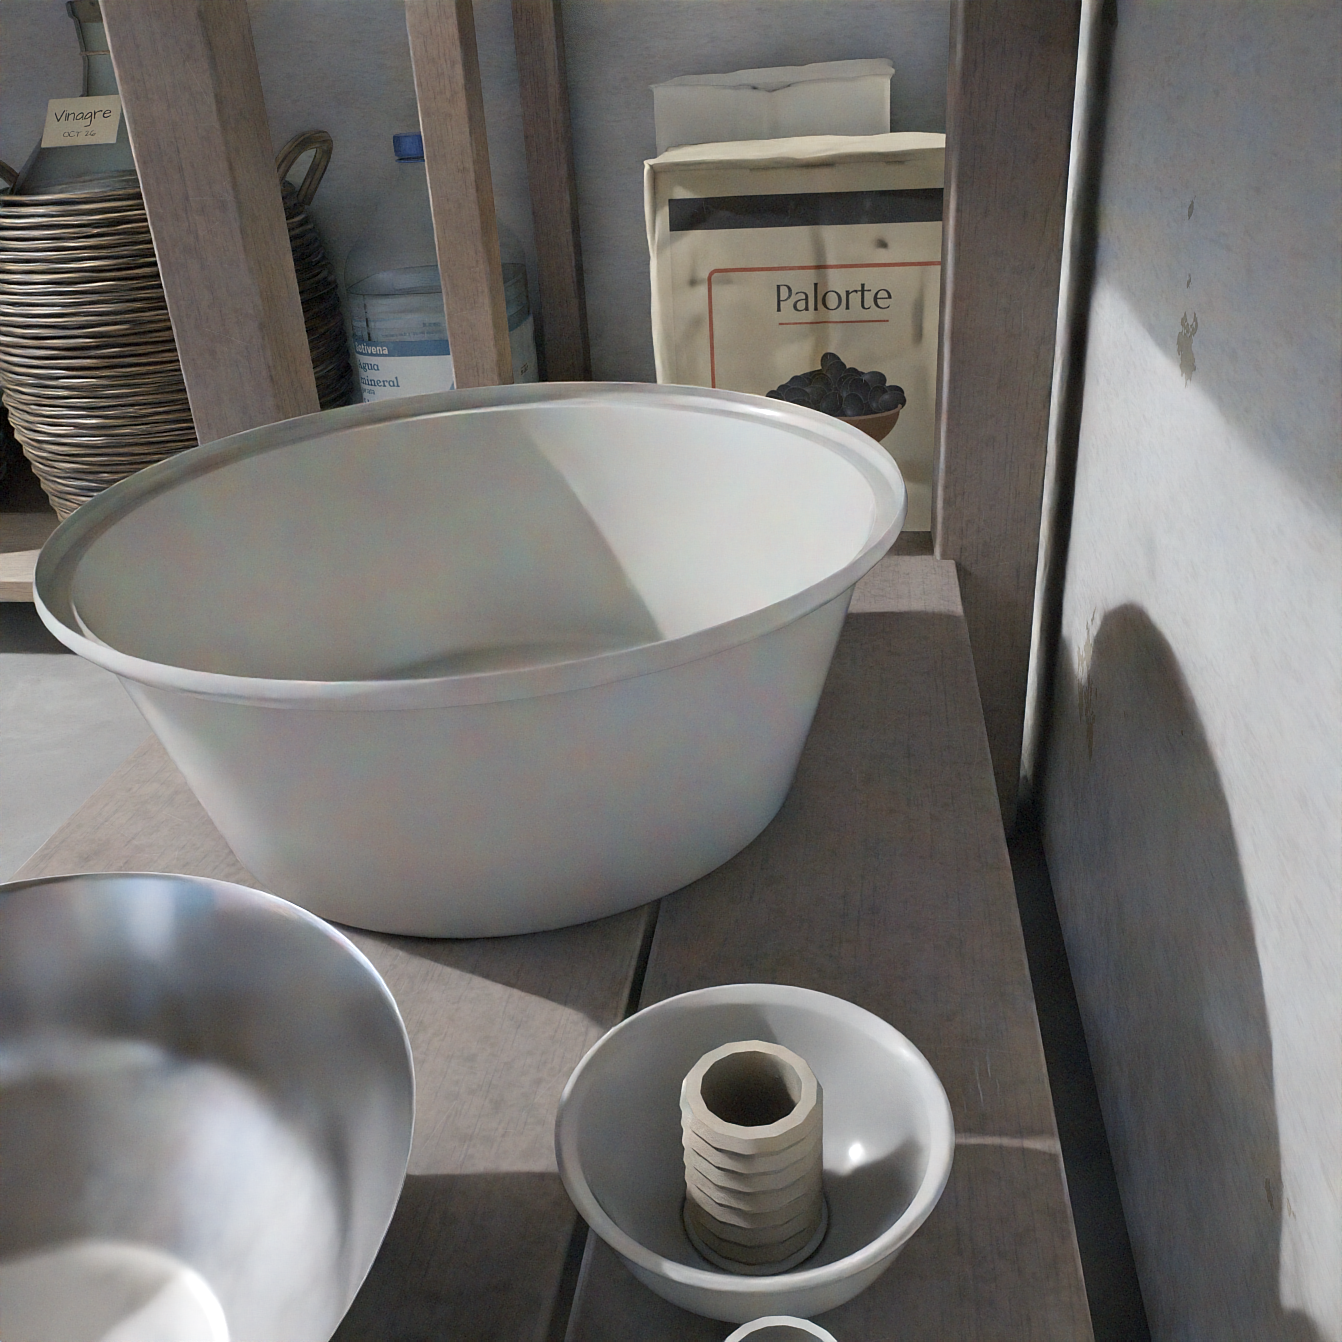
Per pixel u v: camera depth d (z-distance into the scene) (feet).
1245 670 1.326
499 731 1.257
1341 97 1.070
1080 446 2.300
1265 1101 1.242
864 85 3.059
